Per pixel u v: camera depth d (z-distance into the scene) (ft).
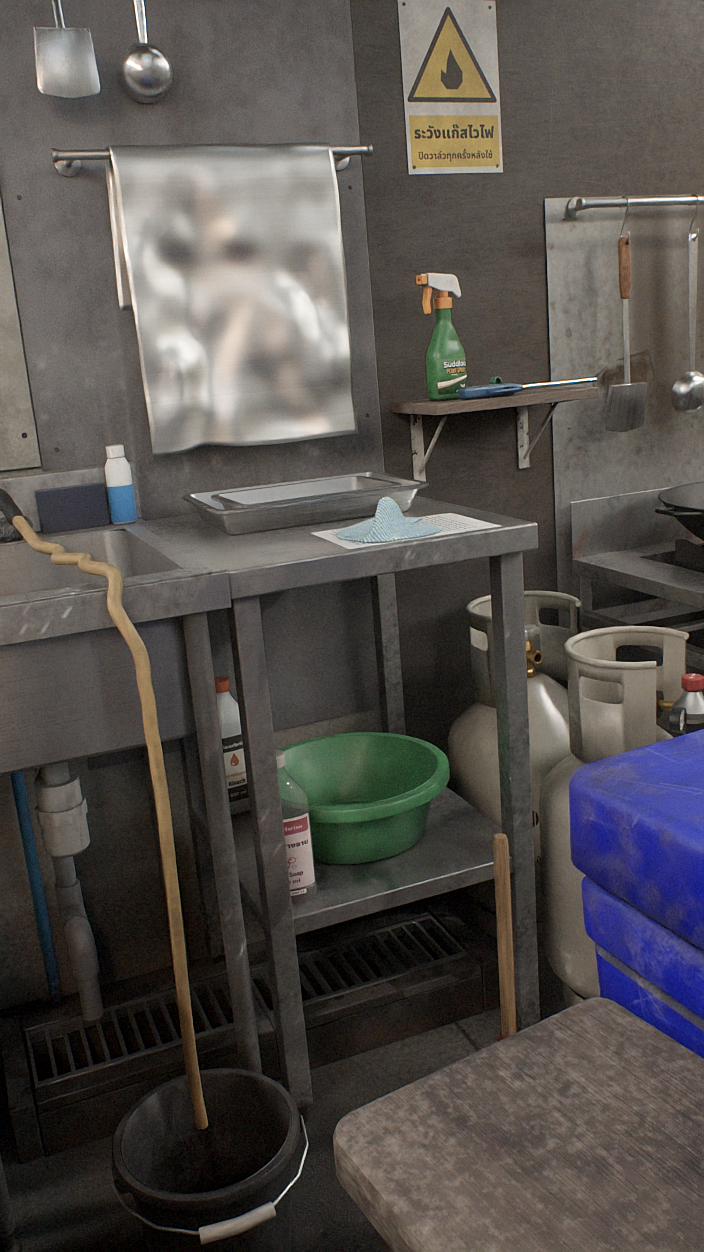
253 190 5.741
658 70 6.852
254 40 5.866
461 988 6.064
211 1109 4.757
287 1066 5.260
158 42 5.683
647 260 7.106
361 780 6.326
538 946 6.788
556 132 6.676
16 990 6.541
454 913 7.266
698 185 7.148
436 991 6.001
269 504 5.305
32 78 5.492
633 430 7.351
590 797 1.861
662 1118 1.357
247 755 4.871
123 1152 4.332
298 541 5.051
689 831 1.667
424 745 6.084
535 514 7.214
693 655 6.238
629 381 7.000
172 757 6.603
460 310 6.688
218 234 5.745
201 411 5.909
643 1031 1.529
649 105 6.881
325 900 5.245
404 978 6.005
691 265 7.010
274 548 4.922
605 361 7.149
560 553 7.340
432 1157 1.326
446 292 6.233
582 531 7.253
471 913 7.247
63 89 5.215
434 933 6.656
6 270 5.620
